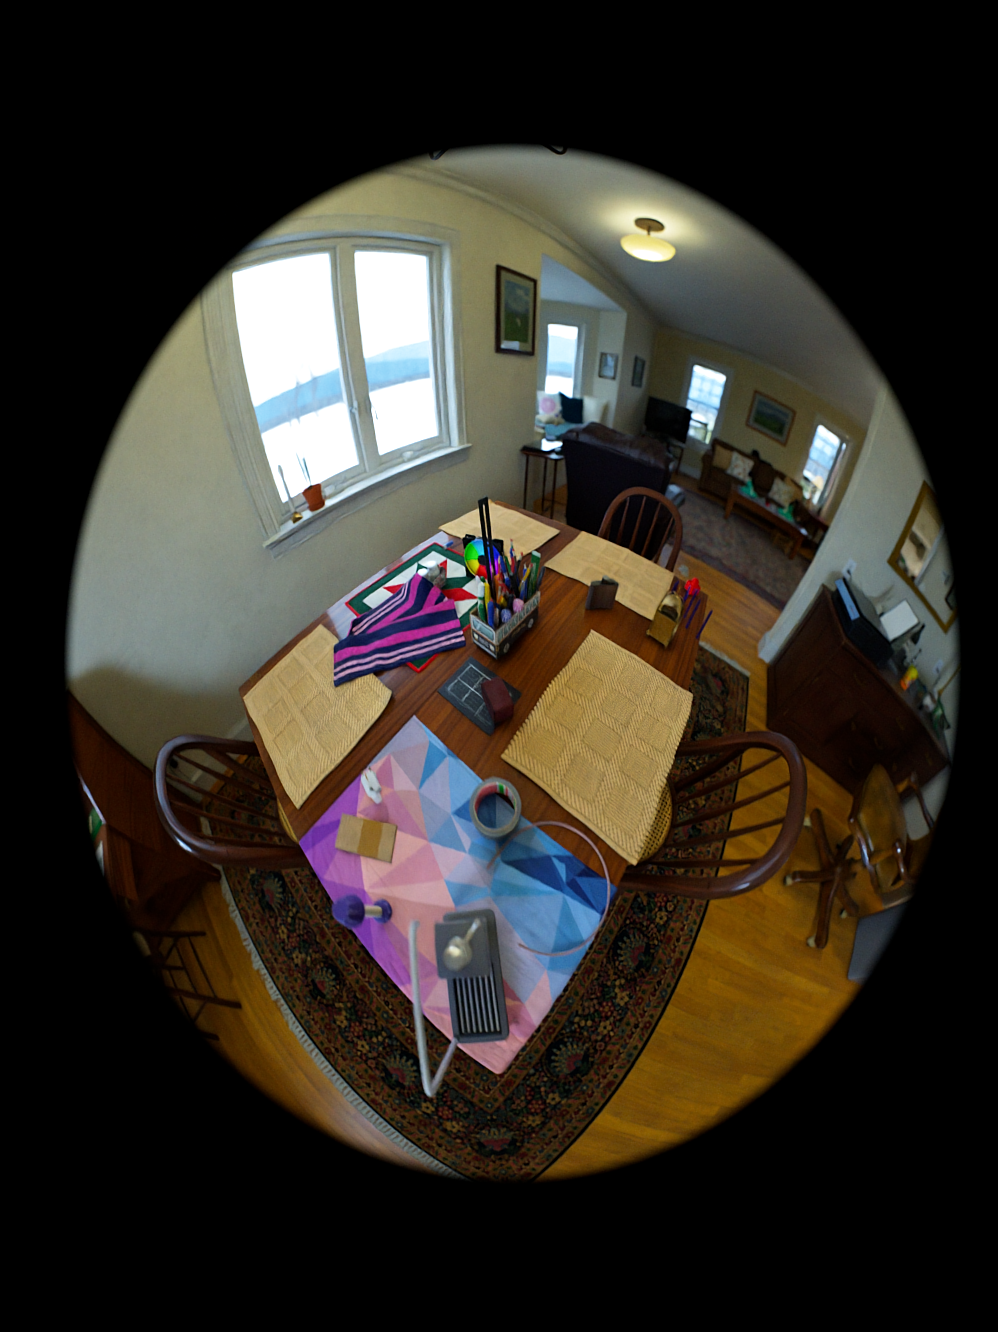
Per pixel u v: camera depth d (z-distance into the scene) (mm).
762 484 3627
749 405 3224
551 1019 698
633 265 1404
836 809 1031
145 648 618
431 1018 302
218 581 890
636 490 1205
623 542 2225
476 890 447
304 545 1231
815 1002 411
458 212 660
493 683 655
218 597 915
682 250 868
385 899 423
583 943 385
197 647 881
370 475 1436
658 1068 504
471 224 765
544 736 634
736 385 3168
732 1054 440
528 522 1255
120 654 492
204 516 719
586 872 466
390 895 428
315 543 1282
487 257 1002
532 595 798
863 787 625
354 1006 661
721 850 1047
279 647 1322
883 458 512
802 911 759
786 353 1679
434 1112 413
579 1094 480
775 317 1077
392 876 450
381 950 365
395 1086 467
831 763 1133
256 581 1071
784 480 3321
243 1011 465
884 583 812
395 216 503
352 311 799
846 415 1885
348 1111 326
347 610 890
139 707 623
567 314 2654
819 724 1134
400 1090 459
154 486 453
